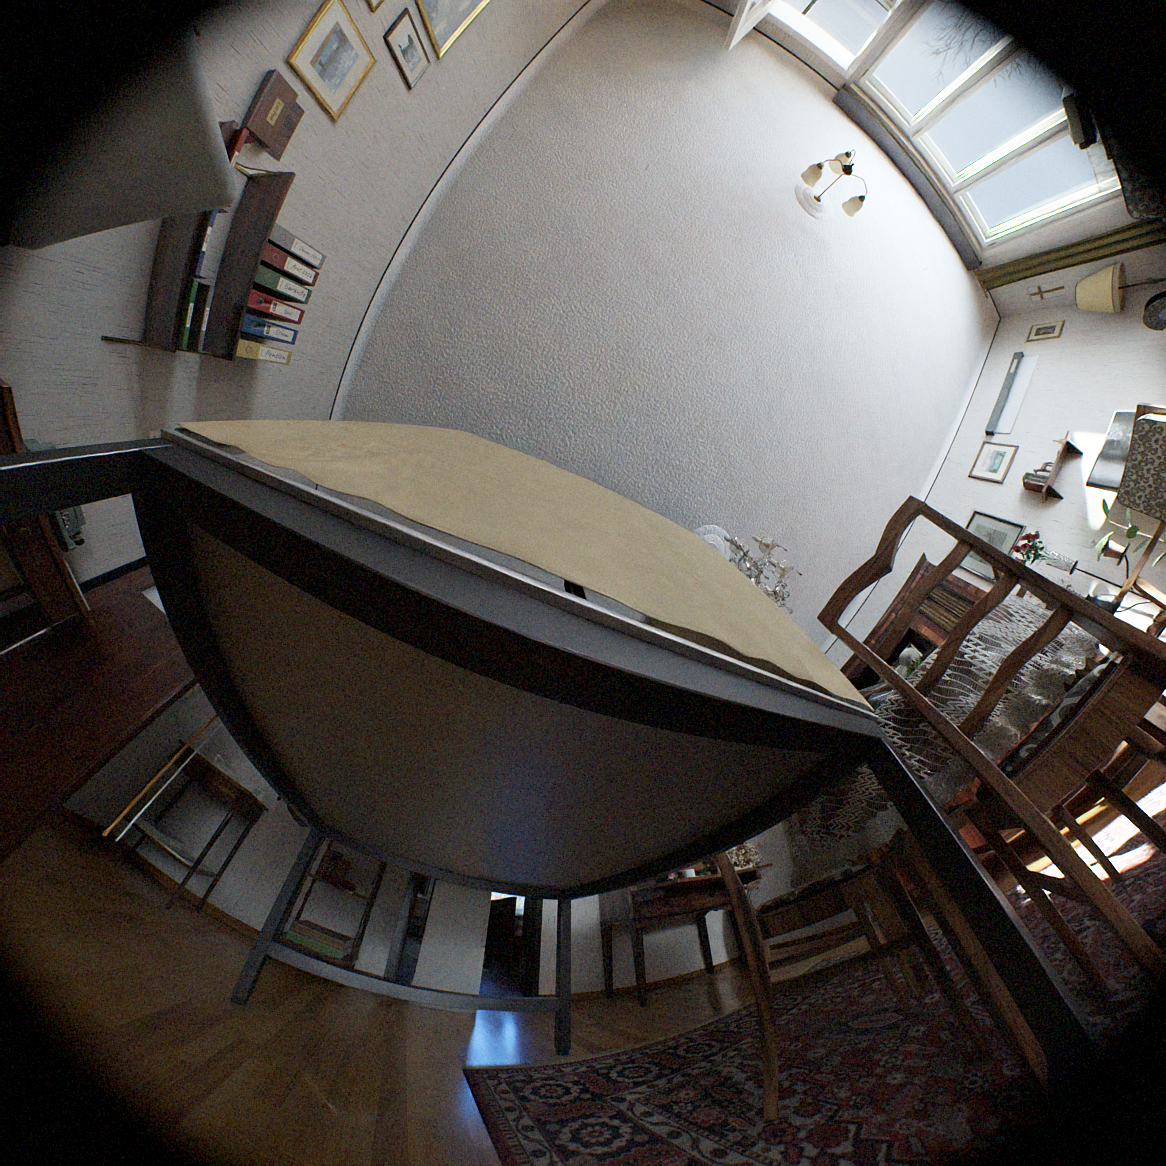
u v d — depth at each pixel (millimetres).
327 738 340
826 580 2275
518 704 278
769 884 1722
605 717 288
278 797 986
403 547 196
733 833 476
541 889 900
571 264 1168
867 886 317
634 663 206
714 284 1203
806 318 1238
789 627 546
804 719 243
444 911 951
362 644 245
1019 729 166
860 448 1686
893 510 1917
